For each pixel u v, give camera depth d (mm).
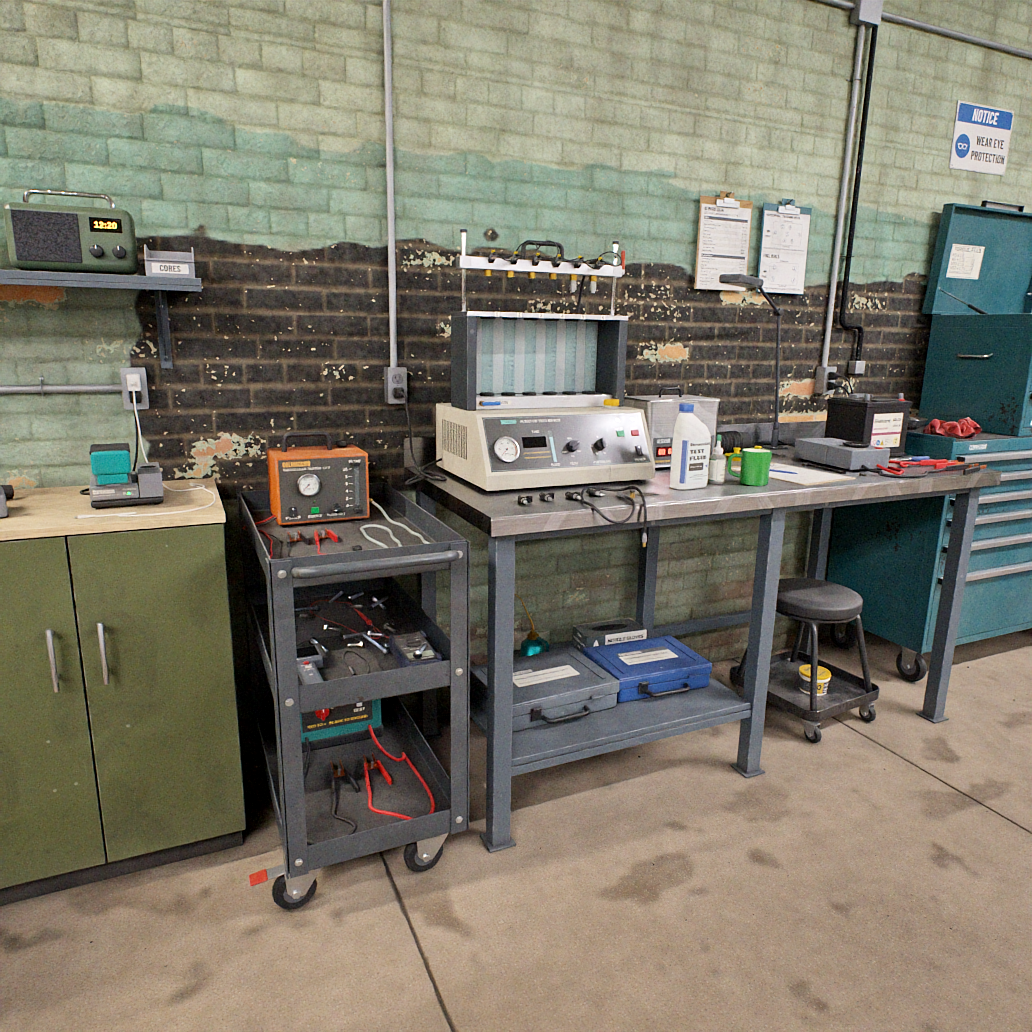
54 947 1605
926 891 1815
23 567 1537
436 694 2442
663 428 2268
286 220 2041
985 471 2407
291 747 1575
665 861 1902
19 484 1912
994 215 3118
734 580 3020
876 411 2575
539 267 2066
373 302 2185
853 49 2701
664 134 2460
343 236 2111
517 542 2564
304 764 2059
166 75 1854
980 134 3049
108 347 1929
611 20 2302
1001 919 1731
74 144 1808
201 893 1766
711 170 2564
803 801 2160
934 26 2803
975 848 1972
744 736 2277
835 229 2846
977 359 2918
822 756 2395
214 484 1989
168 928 1661
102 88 1807
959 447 2648
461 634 1687
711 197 2564
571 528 1777
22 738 1607
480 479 1941
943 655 2574
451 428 2111
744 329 2769
